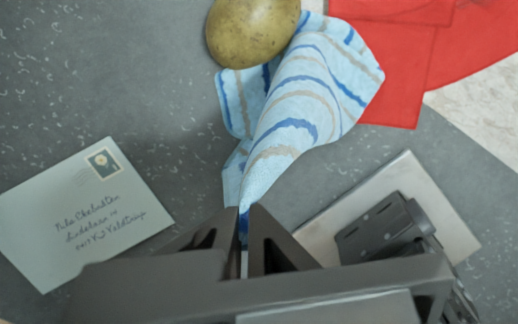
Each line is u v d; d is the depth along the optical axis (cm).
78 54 33.5
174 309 7.6
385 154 40.0
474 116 40.2
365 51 35.5
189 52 34.8
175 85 35.3
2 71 33.0
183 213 38.4
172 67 34.9
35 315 38.9
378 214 38.1
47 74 33.5
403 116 39.1
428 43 37.4
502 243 44.9
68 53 33.4
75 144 35.3
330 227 40.0
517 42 38.8
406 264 8.9
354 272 8.6
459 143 40.8
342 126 32.8
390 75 37.6
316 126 21.3
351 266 8.7
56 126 34.7
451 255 43.0
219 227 11.5
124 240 38.0
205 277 8.2
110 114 35.1
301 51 27.4
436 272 8.7
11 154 34.8
